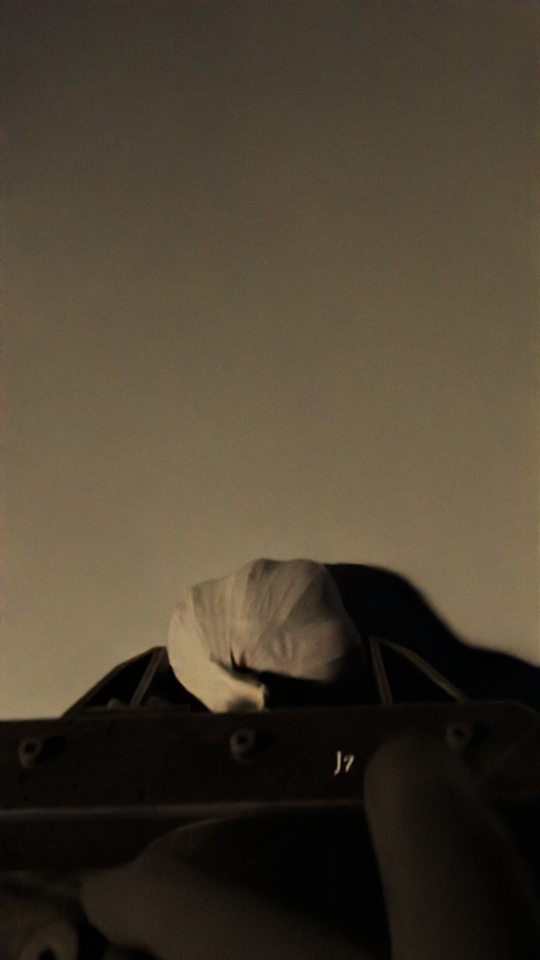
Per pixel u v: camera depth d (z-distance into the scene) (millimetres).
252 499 228
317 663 191
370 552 228
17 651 239
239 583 199
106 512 231
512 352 217
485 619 228
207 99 212
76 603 235
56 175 218
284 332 220
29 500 232
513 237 212
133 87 213
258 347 221
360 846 147
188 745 140
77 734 144
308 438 224
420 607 229
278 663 189
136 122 214
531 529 224
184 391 224
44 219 220
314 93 210
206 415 225
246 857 138
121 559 233
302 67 209
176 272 219
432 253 214
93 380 225
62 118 215
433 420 221
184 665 196
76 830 148
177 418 225
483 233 213
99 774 136
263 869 136
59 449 229
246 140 213
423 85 208
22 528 233
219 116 213
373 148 211
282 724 143
